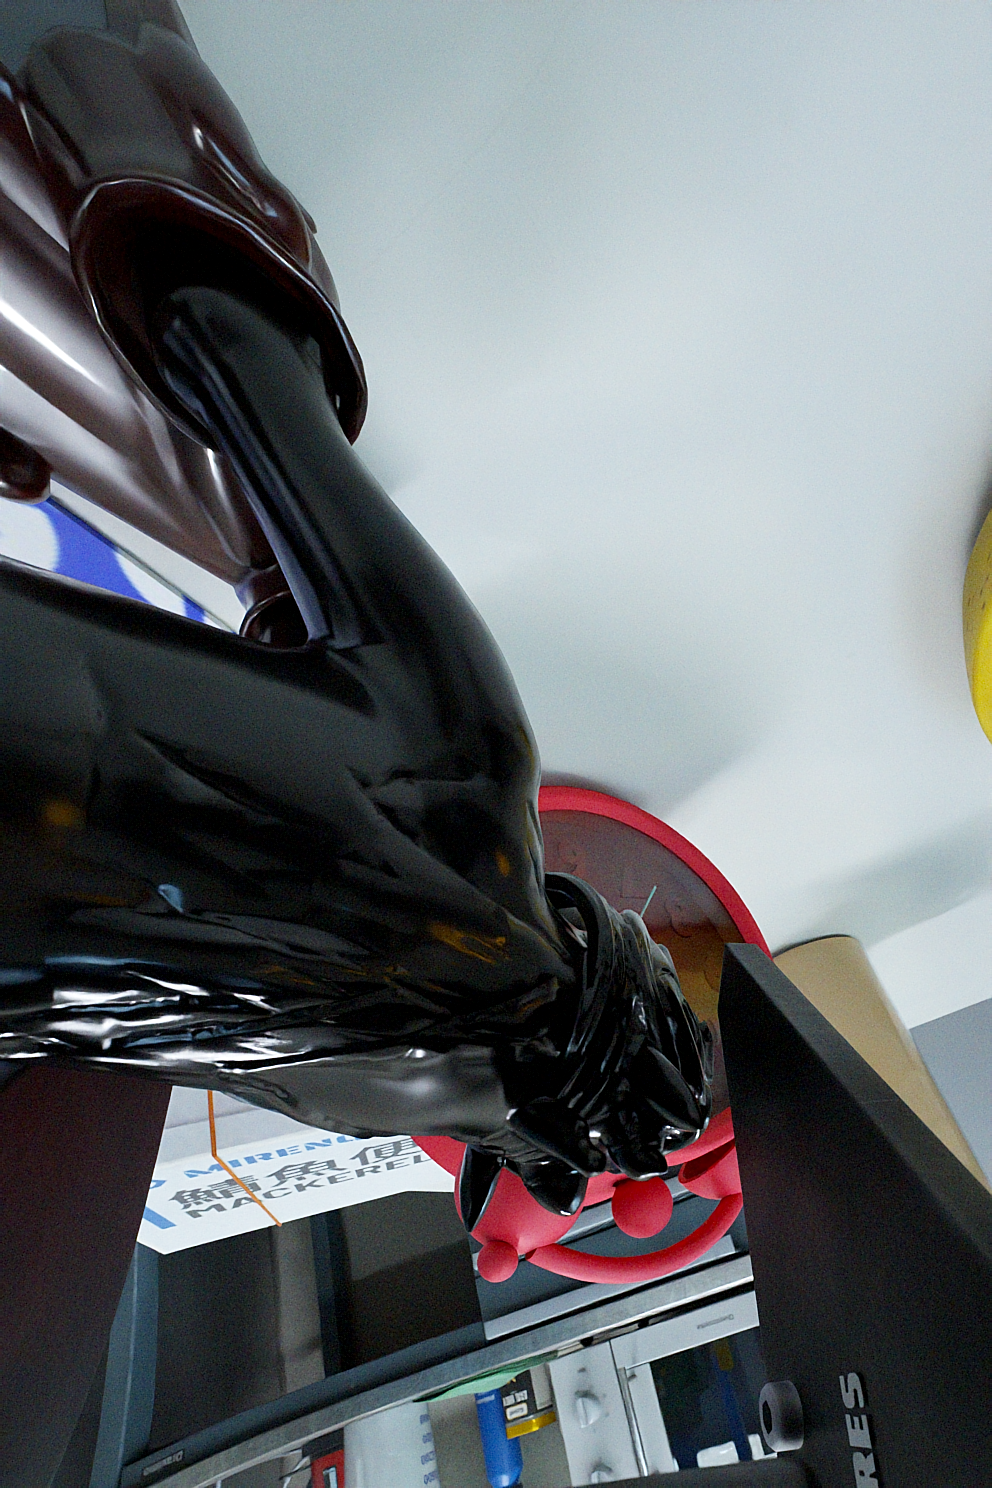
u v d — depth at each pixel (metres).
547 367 0.139
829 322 0.147
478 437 0.145
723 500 0.170
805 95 0.124
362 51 0.112
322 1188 0.353
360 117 0.114
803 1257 0.088
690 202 0.128
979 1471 0.058
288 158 0.116
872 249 0.140
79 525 0.141
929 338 0.155
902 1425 0.068
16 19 0.109
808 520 0.181
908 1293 0.067
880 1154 0.072
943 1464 0.062
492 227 0.123
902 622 0.219
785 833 0.300
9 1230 0.070
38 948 0.060
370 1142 0.317
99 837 0.063
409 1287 2.000
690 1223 1.283
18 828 0.060
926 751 0.279
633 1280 0.194
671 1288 1.236
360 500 0.094
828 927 0.395
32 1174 0.072
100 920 0.062
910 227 0.140
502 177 0.120
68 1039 0.064
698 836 0.284
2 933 0.058
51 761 0.062
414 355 0.133
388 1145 0.327
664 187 0.126
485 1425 1.722
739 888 0.329
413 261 0.124
